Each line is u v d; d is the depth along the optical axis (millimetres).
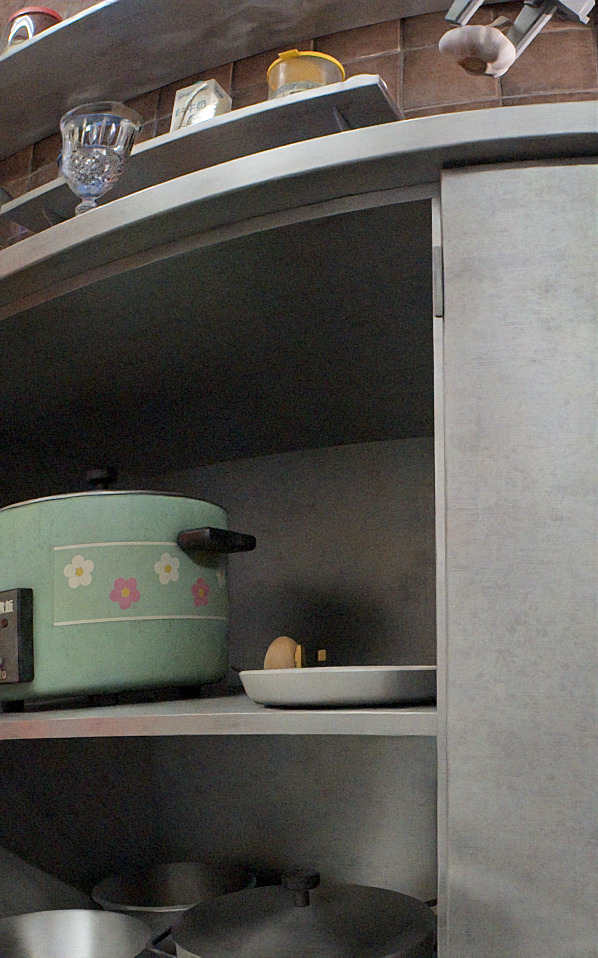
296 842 1129
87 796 1021
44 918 872
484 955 448
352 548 1011
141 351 584
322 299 517
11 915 882
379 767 1070
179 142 727
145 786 1156
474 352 371
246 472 1024
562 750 410
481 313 364
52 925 874
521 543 391
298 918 667
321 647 1054
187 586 669
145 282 450
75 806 997
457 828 435
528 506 385
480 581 401
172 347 586
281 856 1140
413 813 1071
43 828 936
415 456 959
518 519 388
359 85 645
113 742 1070
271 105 676
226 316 533
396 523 987
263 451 988
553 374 363
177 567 656
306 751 1093
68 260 411
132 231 390
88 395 676
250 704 579
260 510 1032
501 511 390
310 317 551
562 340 357
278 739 1101
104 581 615
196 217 386
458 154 331
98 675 632
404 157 334
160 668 662
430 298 521
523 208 340
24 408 676
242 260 437
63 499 588
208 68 859
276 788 1118
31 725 536
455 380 378
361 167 344
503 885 435
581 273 343
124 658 639
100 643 626
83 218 386
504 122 309
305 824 1118
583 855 420
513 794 423
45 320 480
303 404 792
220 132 719
